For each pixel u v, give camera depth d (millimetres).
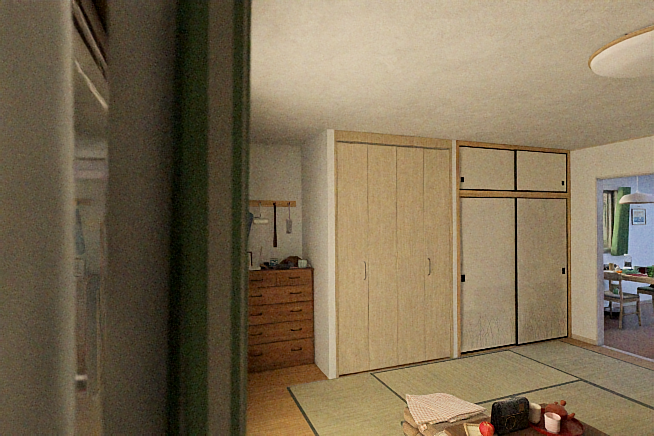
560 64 2094
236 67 355
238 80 356
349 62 2045
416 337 3884
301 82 2335
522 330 4410
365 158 3676
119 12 310
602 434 1881
